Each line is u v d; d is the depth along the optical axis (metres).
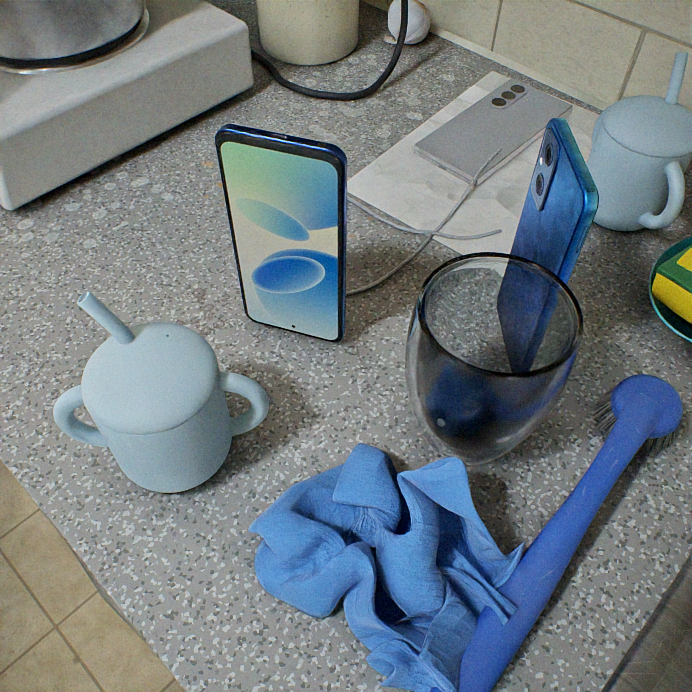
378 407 0.439
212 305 0.493
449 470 0.350
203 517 0.391
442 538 0.377
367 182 0.582
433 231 0.536
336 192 0.362
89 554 0.377
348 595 0.354
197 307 0.492
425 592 0.334
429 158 0.597
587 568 0.375
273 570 0.365
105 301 0.495
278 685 0.336
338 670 0.341
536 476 0.409
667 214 0.490
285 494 0.376
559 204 0.357
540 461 0.416
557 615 0.359
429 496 0.361
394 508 0.364
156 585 0.367
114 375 0.337
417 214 0.557
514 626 0.337
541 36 0.661
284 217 0.389
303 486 0.381
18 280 0.507
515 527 0.389
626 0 0.584
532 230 0.403
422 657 0.310
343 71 0.695
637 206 0.511
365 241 0.537
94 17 0.534
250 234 0.410
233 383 0.361
